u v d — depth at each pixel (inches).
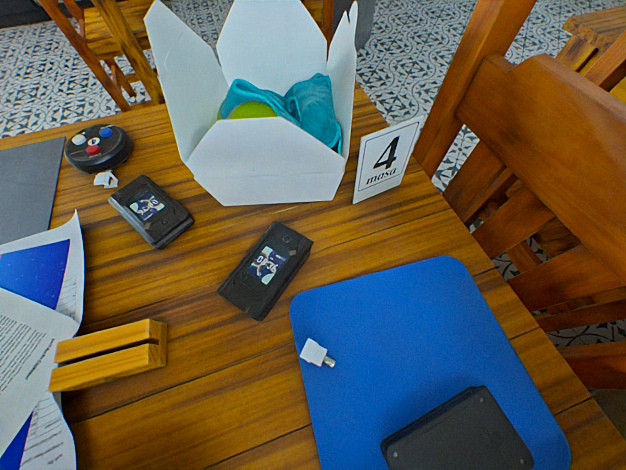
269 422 8.60
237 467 8.05
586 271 10.21
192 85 11.10
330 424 8.40
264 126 7.52
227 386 9.12
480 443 7.42
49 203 13.15
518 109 10.58
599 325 37.80
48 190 13.57
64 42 81.76
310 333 9.77
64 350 8.63
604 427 8.37
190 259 11.55
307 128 10.48
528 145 10.65
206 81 12.50
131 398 9.00
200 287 10.91
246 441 8.36
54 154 14.88
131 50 43.47
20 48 80.41
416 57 73.84
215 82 13.56
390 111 62.36
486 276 10.92
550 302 12.05
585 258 10.10
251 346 9.75
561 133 9.43
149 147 15.11
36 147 15.19
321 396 8.78
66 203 13.21
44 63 75.85
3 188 13.69
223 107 10.48
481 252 11.47
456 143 56.65
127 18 50.04
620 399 27.96
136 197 12.22
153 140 15.40
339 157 9.43
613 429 8.34
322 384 8.95
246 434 8.45
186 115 10.35
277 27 13.31
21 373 9.30
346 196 13.11
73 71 73.48
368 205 12.82
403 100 64.34
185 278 11.12
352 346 9.53
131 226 12.46
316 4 51.73
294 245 10.85
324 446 8.13
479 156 13.24
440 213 12.51
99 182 12.88
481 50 11.00
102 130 14.17
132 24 48.78
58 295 10.76
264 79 15.14
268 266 10.43
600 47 20.75
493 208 28.09
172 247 11.87
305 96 12.23
